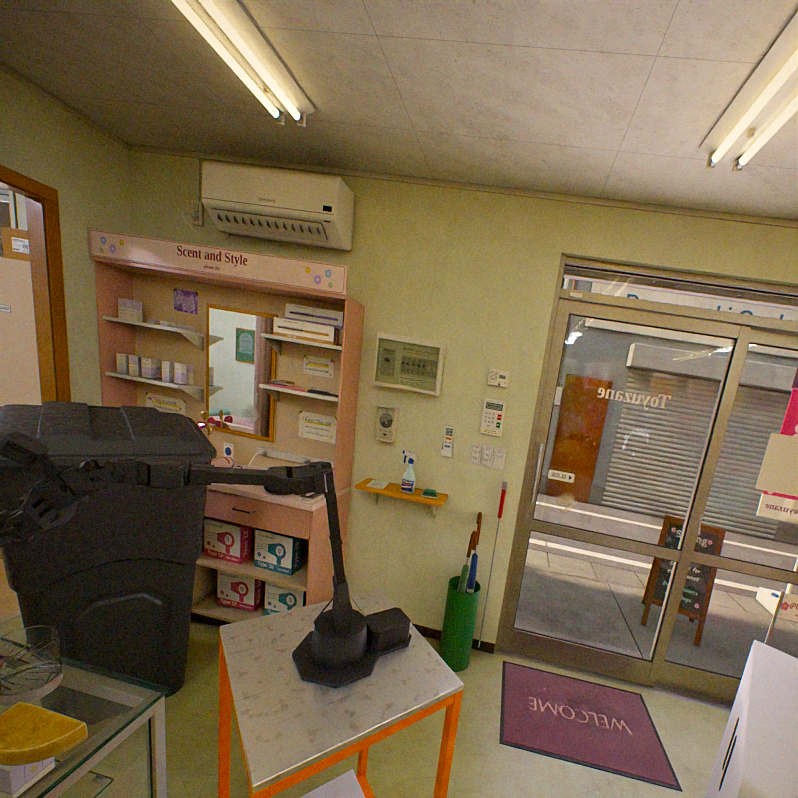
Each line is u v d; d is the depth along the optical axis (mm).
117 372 2359
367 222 2153
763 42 1048
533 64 1244
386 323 2235
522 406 2204
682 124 1383
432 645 2480
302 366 2337
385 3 1126
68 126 1981
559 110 1419
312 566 2103
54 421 1340
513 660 2473
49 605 1374
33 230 1957
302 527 2043
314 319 2196
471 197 2053
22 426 1280
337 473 2227
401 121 1636
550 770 1779
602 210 1974
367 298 2226
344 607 874
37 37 1517
